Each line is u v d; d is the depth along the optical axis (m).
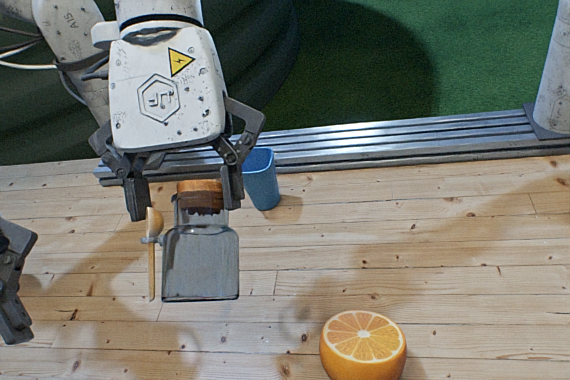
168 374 0.565
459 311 0.548
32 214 0.874
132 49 0.365
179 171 0.837
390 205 0.701
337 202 0.729
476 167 0.724
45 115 1.688
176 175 0.847
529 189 0.667
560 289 0.542
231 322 0.602
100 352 0.609
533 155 0.711
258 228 0.722
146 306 0.651
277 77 2.511
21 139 1.737
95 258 0.747
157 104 0.365
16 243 0.343
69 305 0.682
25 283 0.737
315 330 0.568
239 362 0.557
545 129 0.690
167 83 0.361
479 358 0.502
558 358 0.485
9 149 1.744
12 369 0.617
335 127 0.816
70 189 0.911
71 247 0.779
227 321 0.605
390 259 0.625
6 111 1.621
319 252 0.660
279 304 0.608
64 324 0.657
